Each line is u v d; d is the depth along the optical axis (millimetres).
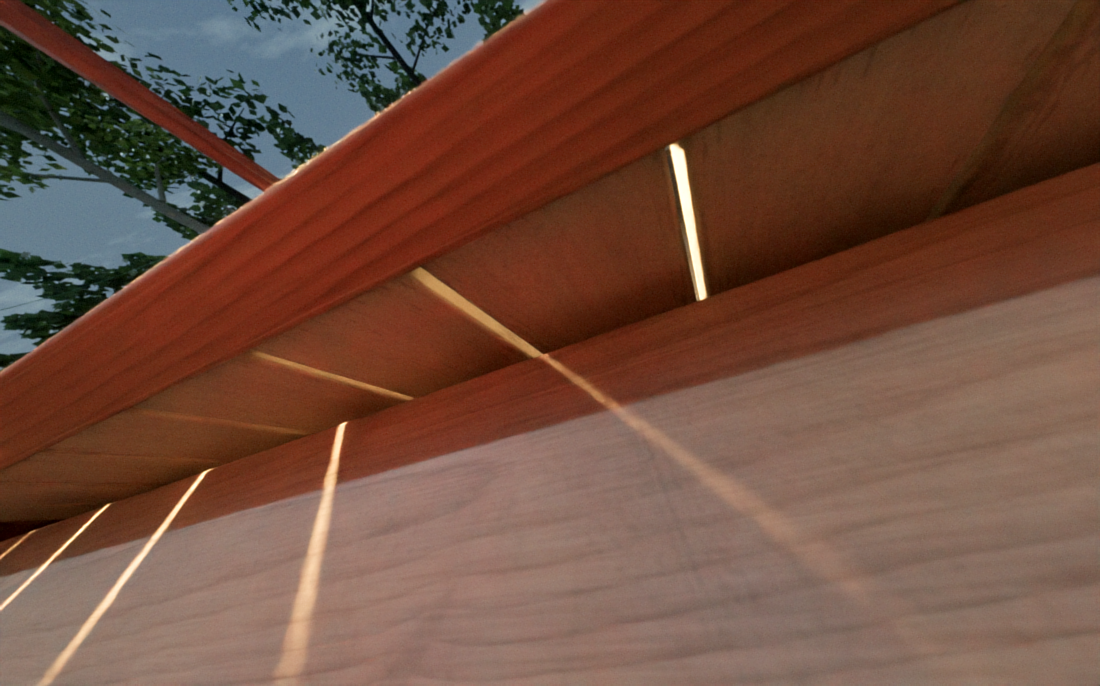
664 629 55
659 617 57
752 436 72
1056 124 113
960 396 61
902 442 60
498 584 72
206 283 82
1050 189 85
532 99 58
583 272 142
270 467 159
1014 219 83
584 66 55
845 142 106
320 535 109
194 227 4877
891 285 84
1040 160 127
